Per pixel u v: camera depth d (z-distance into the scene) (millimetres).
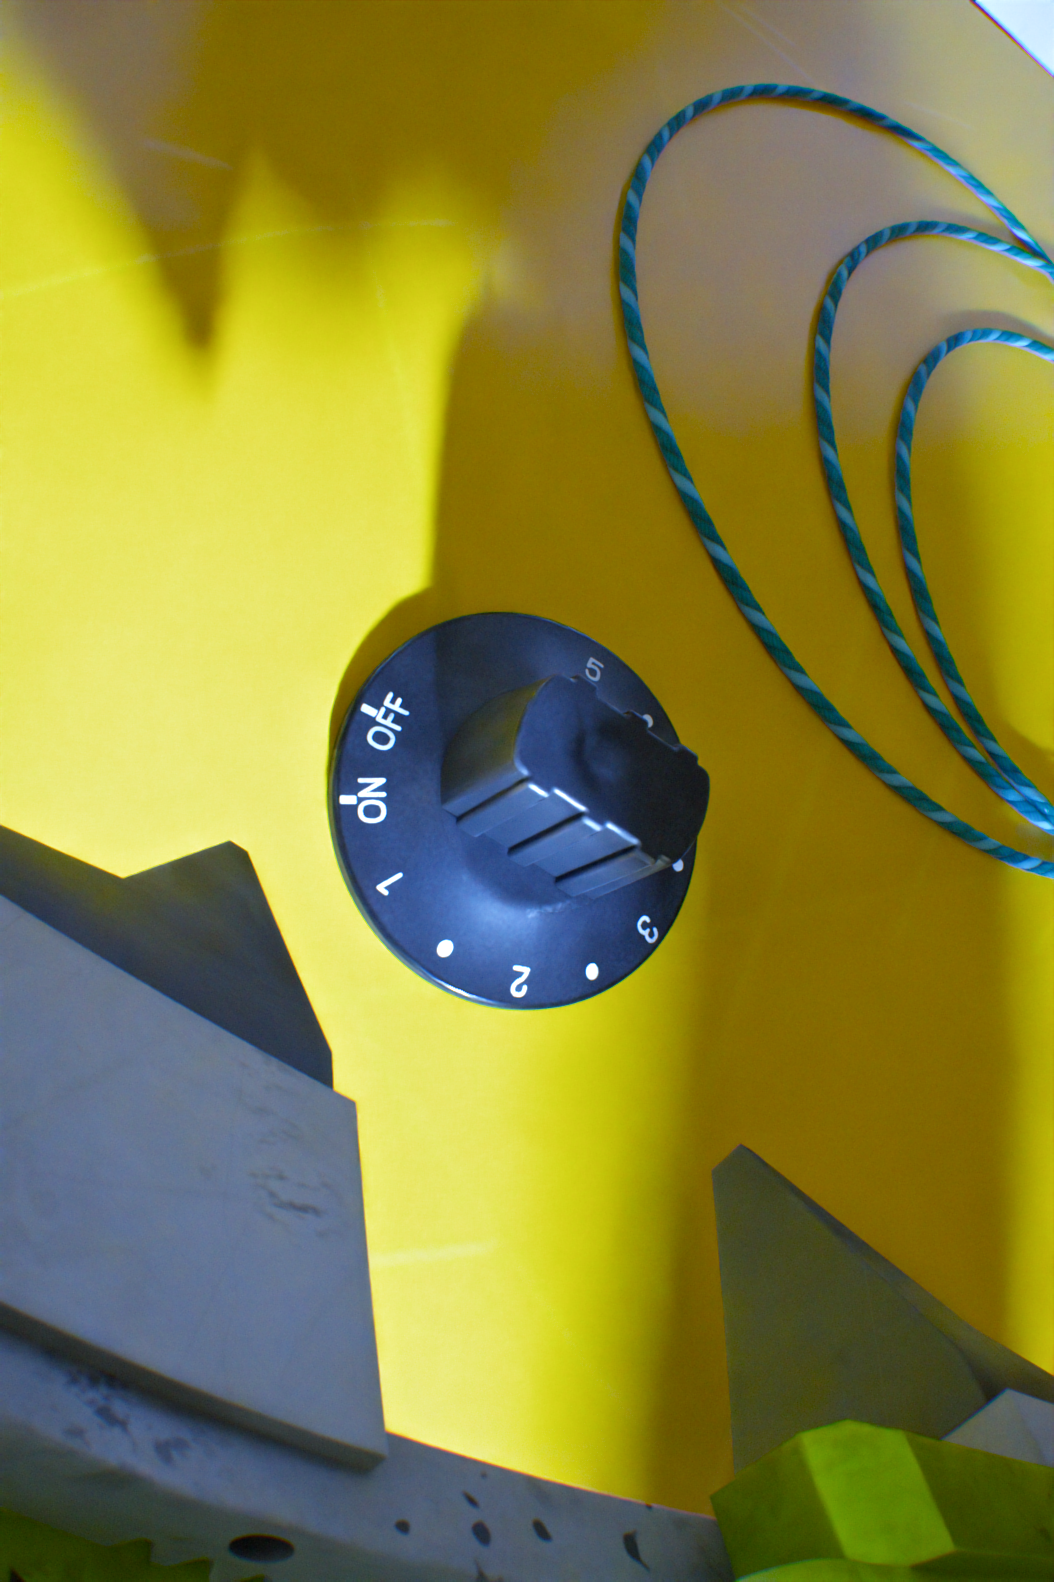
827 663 220
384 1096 167
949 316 264
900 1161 206
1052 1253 220
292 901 167
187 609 168
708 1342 182
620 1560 54
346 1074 166
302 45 197
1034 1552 53
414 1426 158
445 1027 174
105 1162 53
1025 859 230
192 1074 64
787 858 207
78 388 167
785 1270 140
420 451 190
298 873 168
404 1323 161
